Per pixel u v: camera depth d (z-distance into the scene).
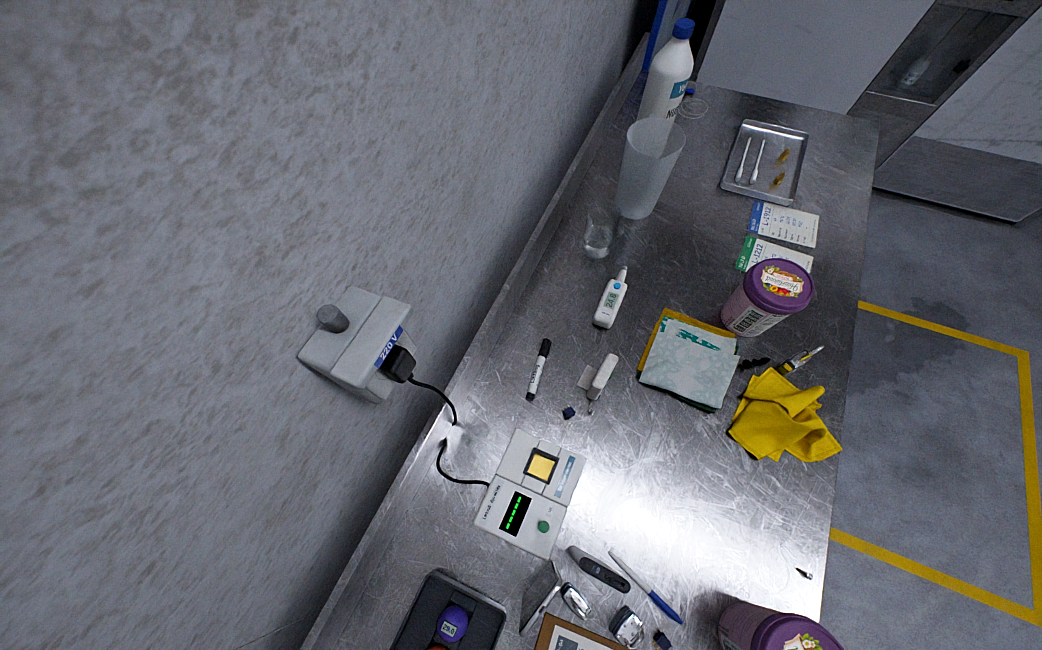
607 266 0.727
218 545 0.335
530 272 0.703
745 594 0.505
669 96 0.706
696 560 0.523
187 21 0.184
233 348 0.275
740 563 0.520
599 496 0.560
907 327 1.657
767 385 0.612
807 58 1.624
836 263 0.714
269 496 0.373
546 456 0.542
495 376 0.642
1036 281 1.731
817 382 0.621
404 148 0.363
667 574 0.517
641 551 0.529
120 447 0.229
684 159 0.837
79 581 0.237
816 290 0.691
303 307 0.321
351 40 0.268
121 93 0.173
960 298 1.707
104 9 0.159
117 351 0.209
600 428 0.601
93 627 0.257
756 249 0.731
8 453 0.183
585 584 0.515
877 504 1.375
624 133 0.877
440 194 0.452
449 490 0.570
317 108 0.264
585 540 0.537
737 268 0.714
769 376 0.626
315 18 0.240
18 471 0.189
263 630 0.456
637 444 0.589
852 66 1.588
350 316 0.343
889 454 1.444
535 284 0.715
